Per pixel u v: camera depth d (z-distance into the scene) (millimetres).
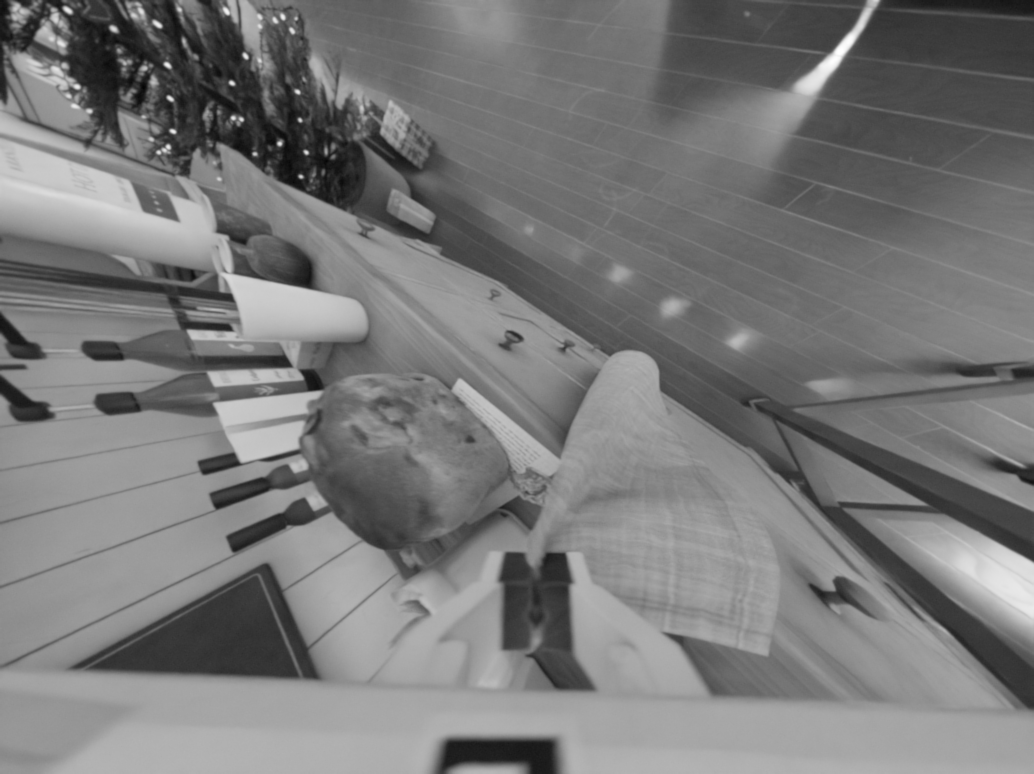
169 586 247
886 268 530
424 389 170
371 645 281
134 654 208
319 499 294
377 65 1209
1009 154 431
